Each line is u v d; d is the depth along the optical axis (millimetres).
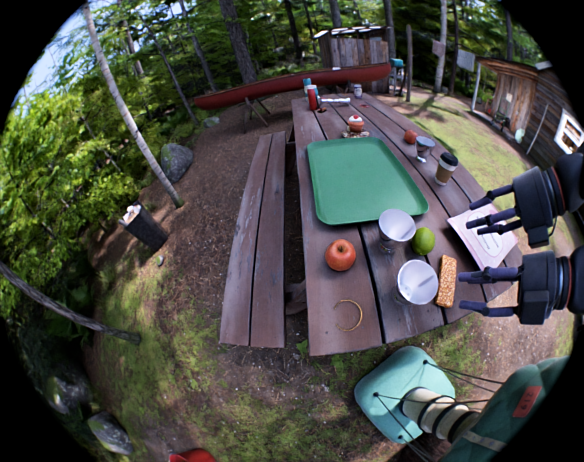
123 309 1171
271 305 644
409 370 516
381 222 343
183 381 756
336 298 322
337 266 324
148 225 1372
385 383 515
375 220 392
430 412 228
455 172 456
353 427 482
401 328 254
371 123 766
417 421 238
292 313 963
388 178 491
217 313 1071
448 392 348
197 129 4238
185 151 2835
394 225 347
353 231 407
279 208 952
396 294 250
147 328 1031
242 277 742
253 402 670
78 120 1242
